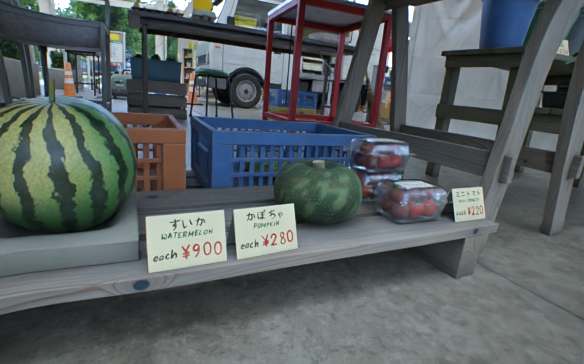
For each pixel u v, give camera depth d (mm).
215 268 367
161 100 2650
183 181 671
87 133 351
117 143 383
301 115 1689
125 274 336
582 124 737
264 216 407
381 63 1342
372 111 1402
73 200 346
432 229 536
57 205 339
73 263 335
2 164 314
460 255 568
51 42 1788
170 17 1958
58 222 353
